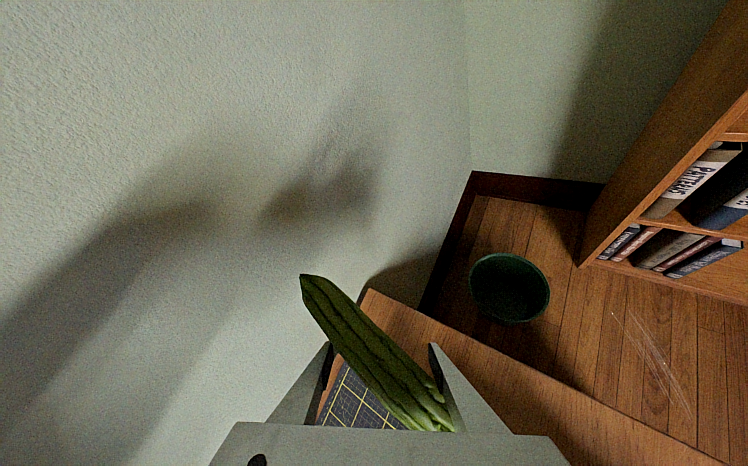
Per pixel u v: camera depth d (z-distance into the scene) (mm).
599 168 895
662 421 700
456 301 1110
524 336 940
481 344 391
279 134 296
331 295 183
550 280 1000
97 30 163
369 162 469
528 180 1095
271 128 286
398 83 489
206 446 310
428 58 571
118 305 206
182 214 230
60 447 194
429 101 630
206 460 315
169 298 237
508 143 994
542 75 729
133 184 196
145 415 243
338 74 352
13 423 170
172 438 271
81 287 185
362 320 176
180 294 245
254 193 287
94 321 195
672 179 511
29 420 177
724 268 753
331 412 429
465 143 1017
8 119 142
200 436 300
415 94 559
